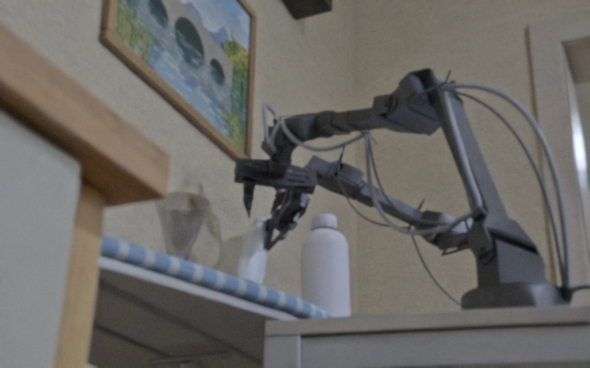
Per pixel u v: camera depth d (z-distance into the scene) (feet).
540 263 3.593
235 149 6.341
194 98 5.949
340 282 4.881
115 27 5.182
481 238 3.485
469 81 8.946
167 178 1.719
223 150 6.292
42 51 4.559
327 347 2.792
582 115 11.689
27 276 1.367
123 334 3.570
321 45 8.670
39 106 1.396
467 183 3.762
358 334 2.810
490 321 2.694
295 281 7.142
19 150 1.395
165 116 5.603
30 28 4.503
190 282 3.086
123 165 1.586
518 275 3.470
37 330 1.370
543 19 8.887
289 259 7.097
